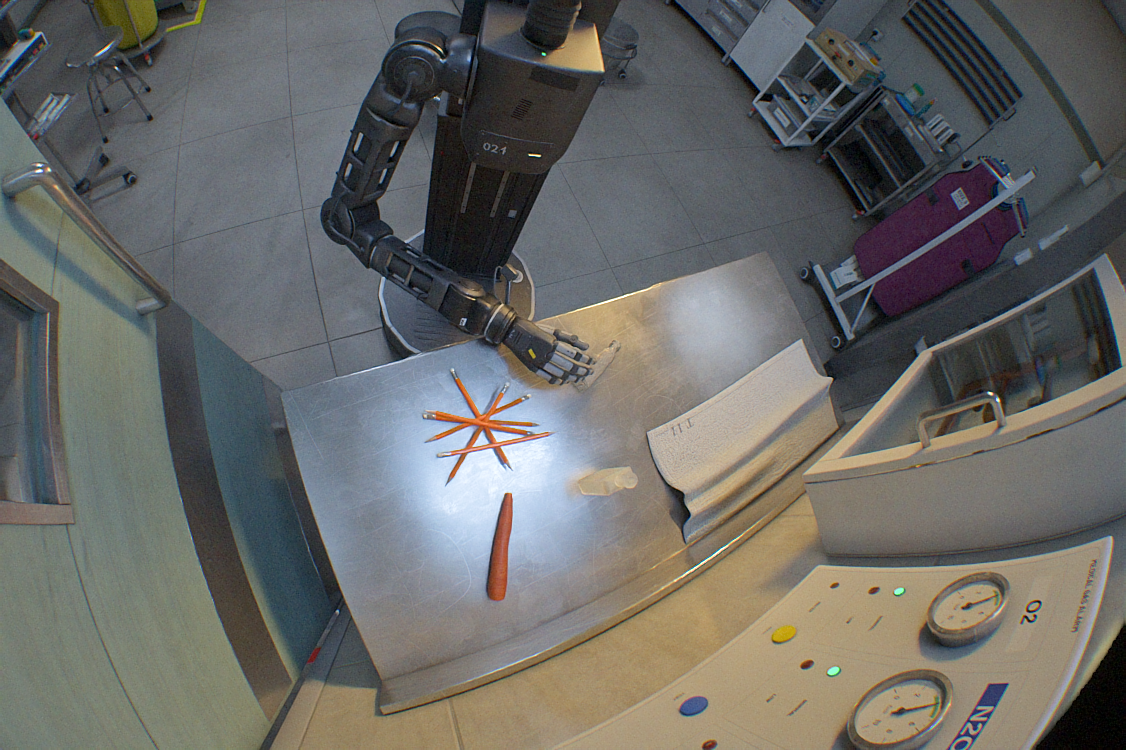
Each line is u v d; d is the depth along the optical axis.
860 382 1.992
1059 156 1.134
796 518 0.553
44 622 0.122
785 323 0.892
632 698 0.305
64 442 0.246
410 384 0.662
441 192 1.035
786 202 2.440
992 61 1.381
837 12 2.032
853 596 0.233
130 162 1.556
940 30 1.662
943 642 0.115
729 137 2.565
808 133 2.790
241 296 1.464
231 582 0.467
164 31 1.763
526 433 0.658
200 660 0.291
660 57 2.802
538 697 0.361
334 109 1.926
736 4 2.660
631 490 0.664
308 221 1.653
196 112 1.751
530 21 0.488
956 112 1.836
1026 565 0.106
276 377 1.383
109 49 1.213
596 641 0.461
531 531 0.605
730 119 2.672
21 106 0.825
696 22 3.320
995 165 1.099
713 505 0.651
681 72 2.780
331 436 0.600
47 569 0.157
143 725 0.145
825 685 0.157
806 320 2.060
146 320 0.493
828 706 0.137
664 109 2.500
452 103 0.781
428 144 1.948
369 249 0.710
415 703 0.388
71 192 0.267
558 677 0.396
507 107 0.567
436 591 0.537
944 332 1.315
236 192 1.630
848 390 1.943
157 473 0.404
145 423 0.416
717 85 2.844
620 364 0.756
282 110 1.861
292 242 1.601
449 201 1.069
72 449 0.255
